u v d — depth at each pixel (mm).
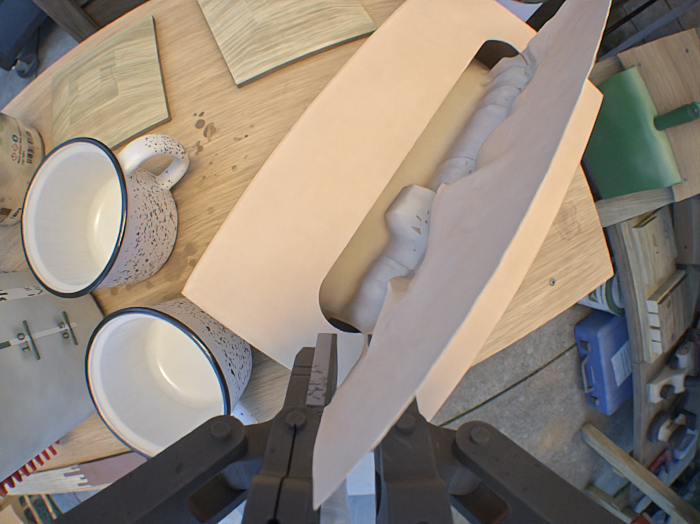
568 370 1023
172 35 213
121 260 151
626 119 432
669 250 649
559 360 1018
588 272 246
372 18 227
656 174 412
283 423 74
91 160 160
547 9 828
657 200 485
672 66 309
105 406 144
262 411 225
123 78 193
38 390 118
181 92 216
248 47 204
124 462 208
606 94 453
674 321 618
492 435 69
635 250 662
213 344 159
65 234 173
